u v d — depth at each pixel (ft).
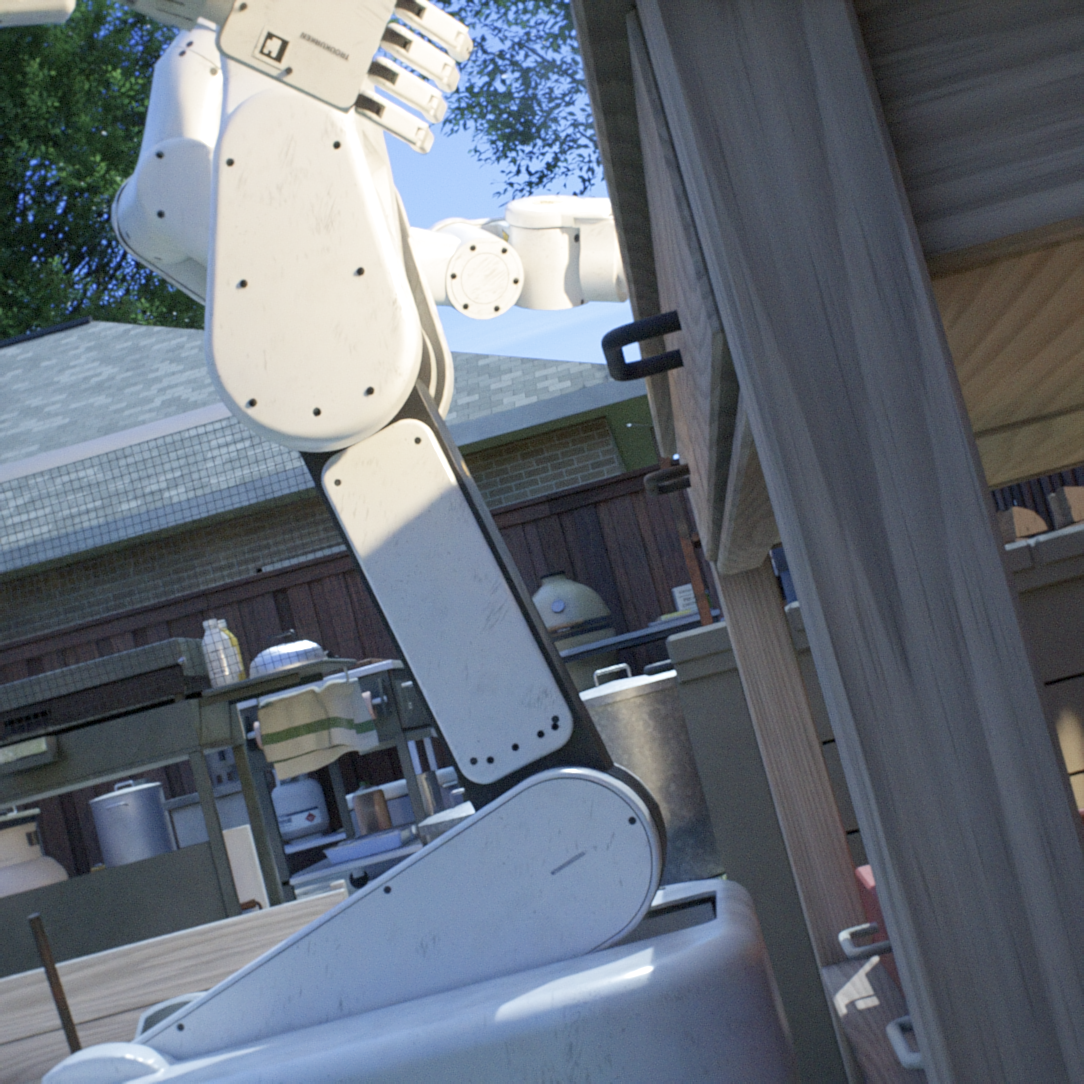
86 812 39.589
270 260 4.634
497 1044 3.998
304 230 4.631
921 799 1.858
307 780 37.078
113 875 17.942
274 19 3.527
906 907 1.853
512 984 4.336
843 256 1.896
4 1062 14.763
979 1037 1.841
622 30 2.271
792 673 6.366
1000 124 1.958
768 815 7.511
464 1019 4.047
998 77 1.961
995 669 1.861
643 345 4.411
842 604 1.875
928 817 1.857
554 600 36.306
